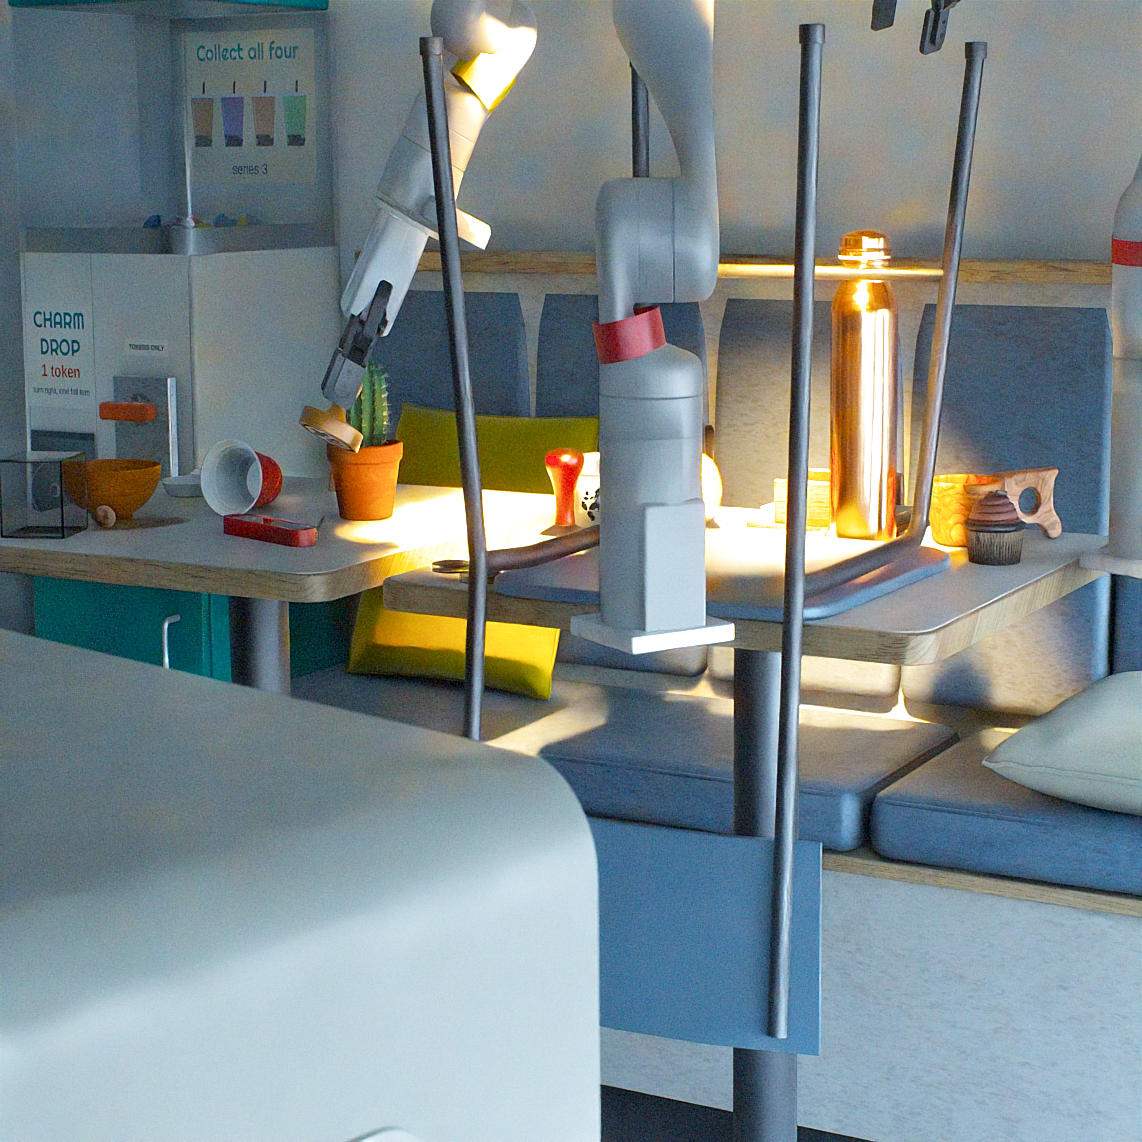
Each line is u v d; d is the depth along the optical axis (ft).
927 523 7.989
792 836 7.026
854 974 9.412
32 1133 2.794
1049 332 10.109
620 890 7.275
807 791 9.364
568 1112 3.503
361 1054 3.180
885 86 10.556
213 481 9.347
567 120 11.364
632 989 7.301
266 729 3.737
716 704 10.708
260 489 9.218
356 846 3.221
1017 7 10.218
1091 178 10.152
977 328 10.265
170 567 8.261
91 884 2.968
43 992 2.814
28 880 2.973
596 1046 3.537
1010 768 8.934
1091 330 10.019
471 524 7.470
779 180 10.863
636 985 7.294
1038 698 10.213
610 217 6.601
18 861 3.053
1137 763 8.677
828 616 7.162
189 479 9.960
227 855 3.104
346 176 12.027
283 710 3.863
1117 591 10.050
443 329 11.598
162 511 9.411
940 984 9.235
